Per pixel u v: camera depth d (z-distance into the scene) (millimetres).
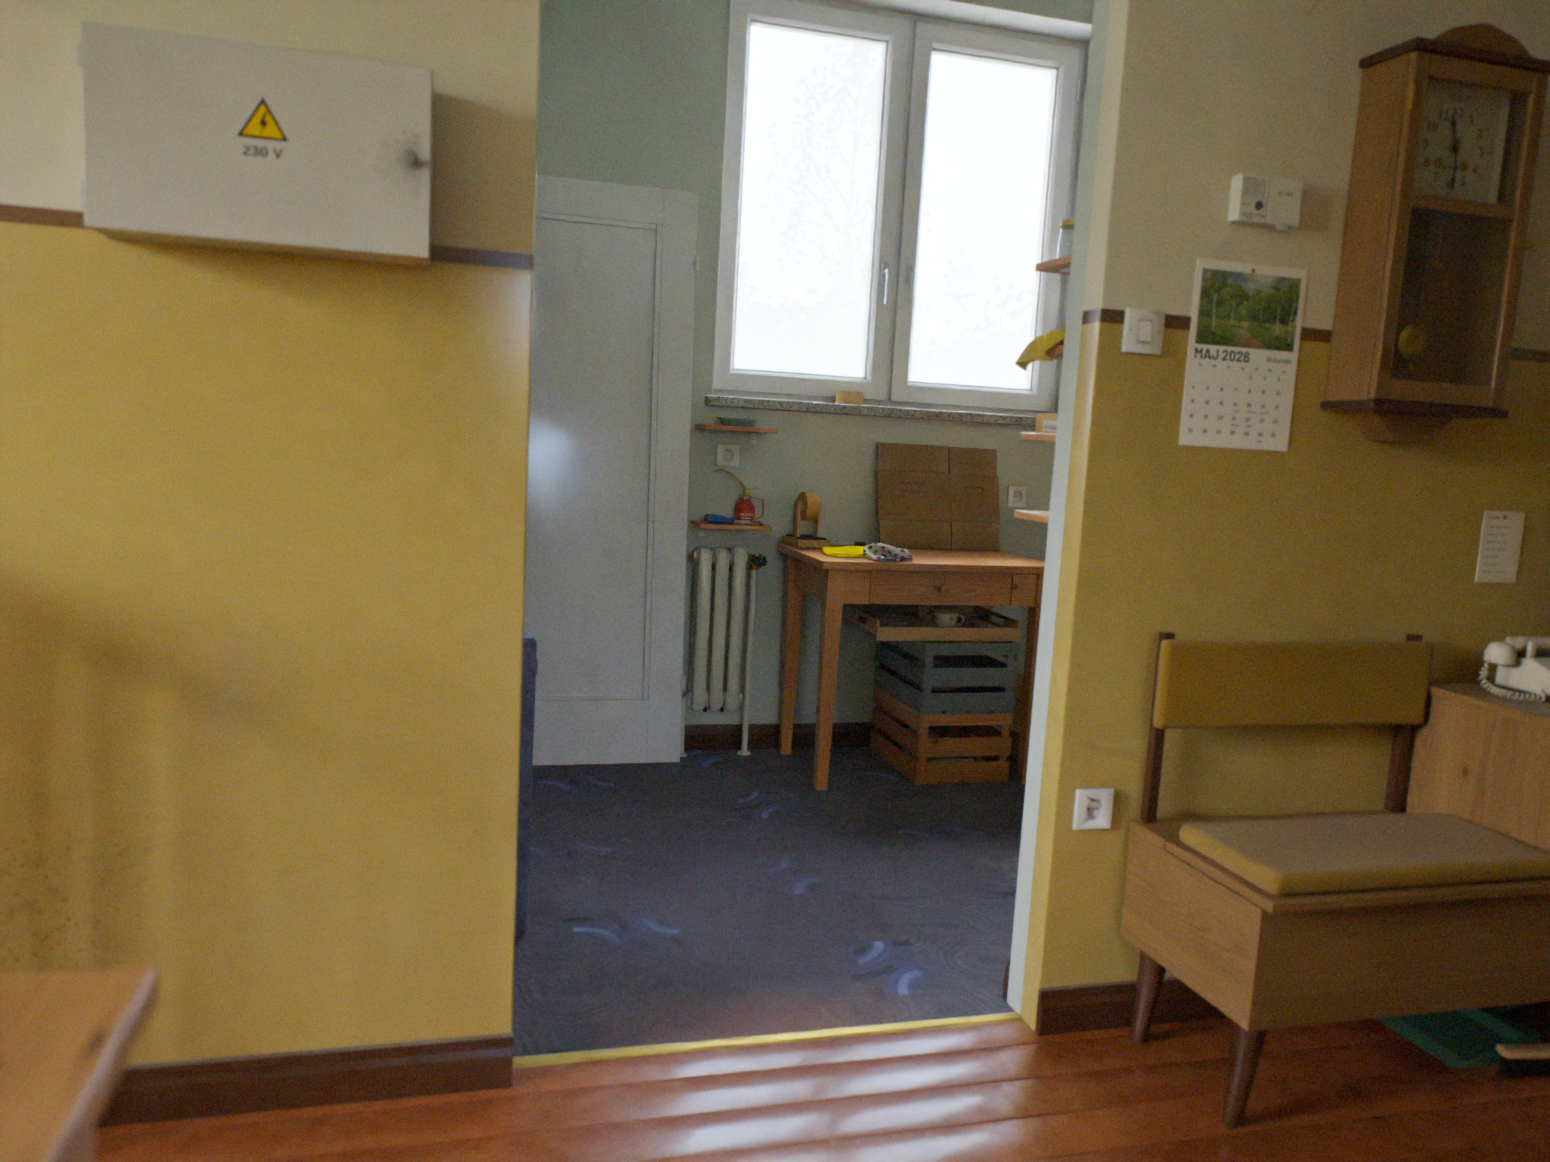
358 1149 1779
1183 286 2115
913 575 3709
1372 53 2152
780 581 4130
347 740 1832
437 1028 1937
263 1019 1858
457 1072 1938
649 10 3737
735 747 4154
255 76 1565
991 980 2463
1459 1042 2299
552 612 3804
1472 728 2230
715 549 3960
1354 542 2297
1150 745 2198
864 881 2977
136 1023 702
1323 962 1916
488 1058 1949
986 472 4255
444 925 1915
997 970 2511
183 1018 1825
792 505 4102
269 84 1571
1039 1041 2219
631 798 3539
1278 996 1901
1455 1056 2239
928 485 4181
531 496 3759
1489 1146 1955
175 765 1769
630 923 2645
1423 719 2320
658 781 3725
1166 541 2181
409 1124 1849
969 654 3829
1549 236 2319
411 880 1890
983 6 4033
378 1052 1904
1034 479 4341
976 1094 2026
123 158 1537
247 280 1701
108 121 1526
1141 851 2189
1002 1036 2230
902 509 4143
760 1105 1956
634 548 3862
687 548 4022
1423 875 1935
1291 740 2324
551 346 3741
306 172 1598
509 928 1946
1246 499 2215
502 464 1836
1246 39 2079
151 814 1770
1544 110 2273
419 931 1906
